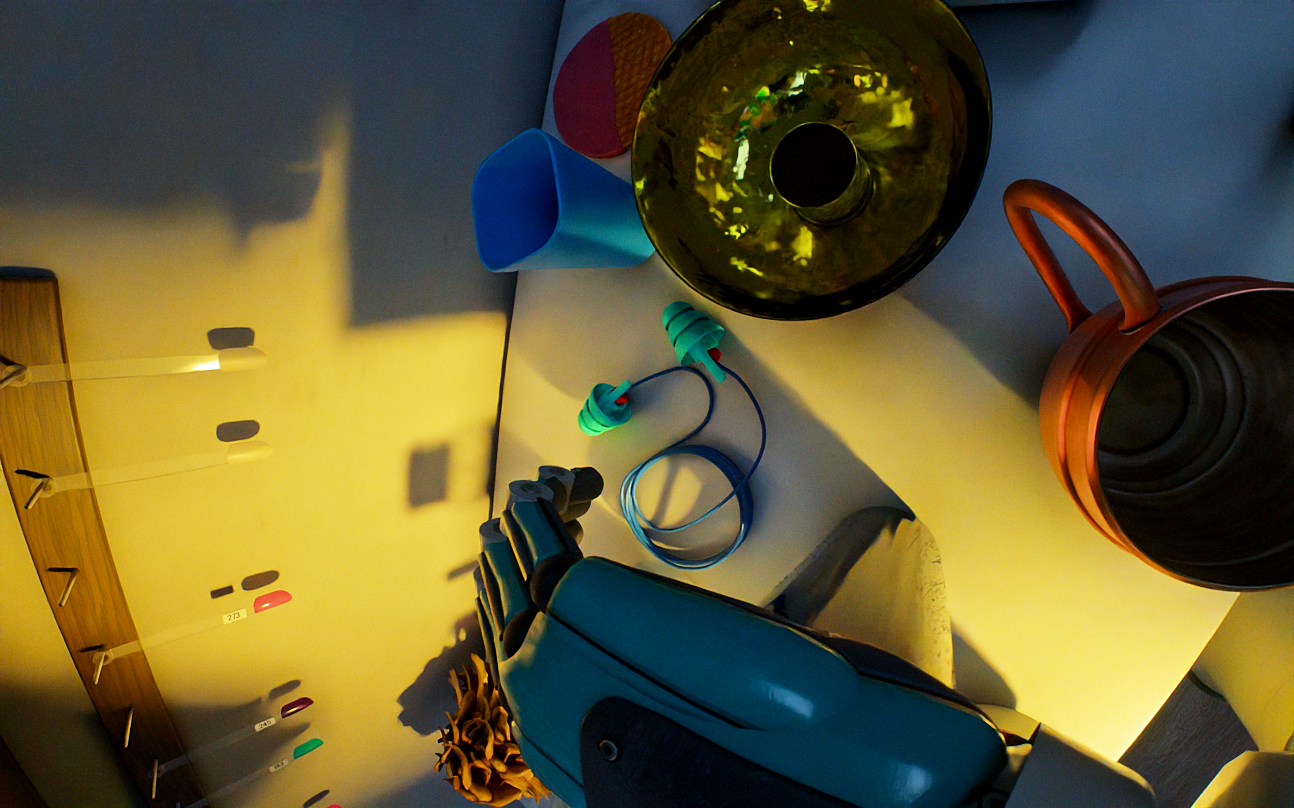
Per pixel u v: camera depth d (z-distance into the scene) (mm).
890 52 164
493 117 308
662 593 58
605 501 337
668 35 256
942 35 132
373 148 251
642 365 304
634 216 251
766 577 267
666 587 59
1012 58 158
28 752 169
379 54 232
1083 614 165
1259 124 109
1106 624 159
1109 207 147
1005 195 115
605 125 291
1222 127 117
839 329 227
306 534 288
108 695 191
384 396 313
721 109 217
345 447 298
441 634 423
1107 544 158
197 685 243
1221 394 123
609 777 51
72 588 172
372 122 245
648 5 265
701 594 58
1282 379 99
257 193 210
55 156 140
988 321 183
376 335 295
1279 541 84
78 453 166
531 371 368
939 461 203
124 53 146
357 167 248
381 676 374
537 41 311
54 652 176
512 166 235
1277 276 113
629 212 247
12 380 134
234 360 206
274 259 228
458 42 266
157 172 171
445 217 308
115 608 190
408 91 254
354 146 242
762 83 207
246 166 201
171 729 223
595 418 298
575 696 56
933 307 198
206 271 202
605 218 228
